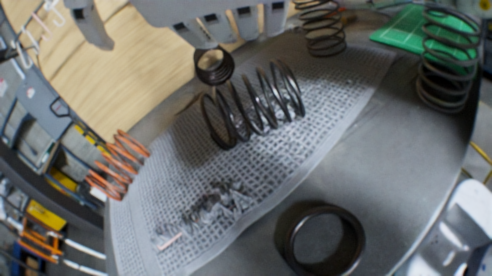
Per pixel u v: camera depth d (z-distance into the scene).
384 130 0.171
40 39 0.229
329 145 0.189
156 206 0.232
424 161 0.126
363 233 0.114
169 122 0.384
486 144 0.360
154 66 0.427
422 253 0.310
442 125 0.132
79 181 2.203
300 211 0.159
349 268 0.100
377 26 0.308
